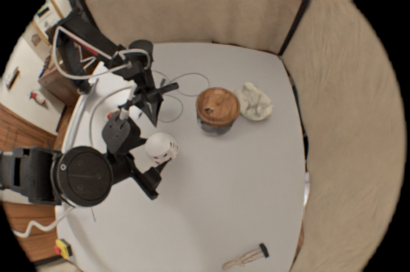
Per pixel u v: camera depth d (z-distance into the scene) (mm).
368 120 133
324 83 287
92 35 192
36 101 809
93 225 321
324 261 156
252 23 417
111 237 313
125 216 340
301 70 415
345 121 221
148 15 406
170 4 369
